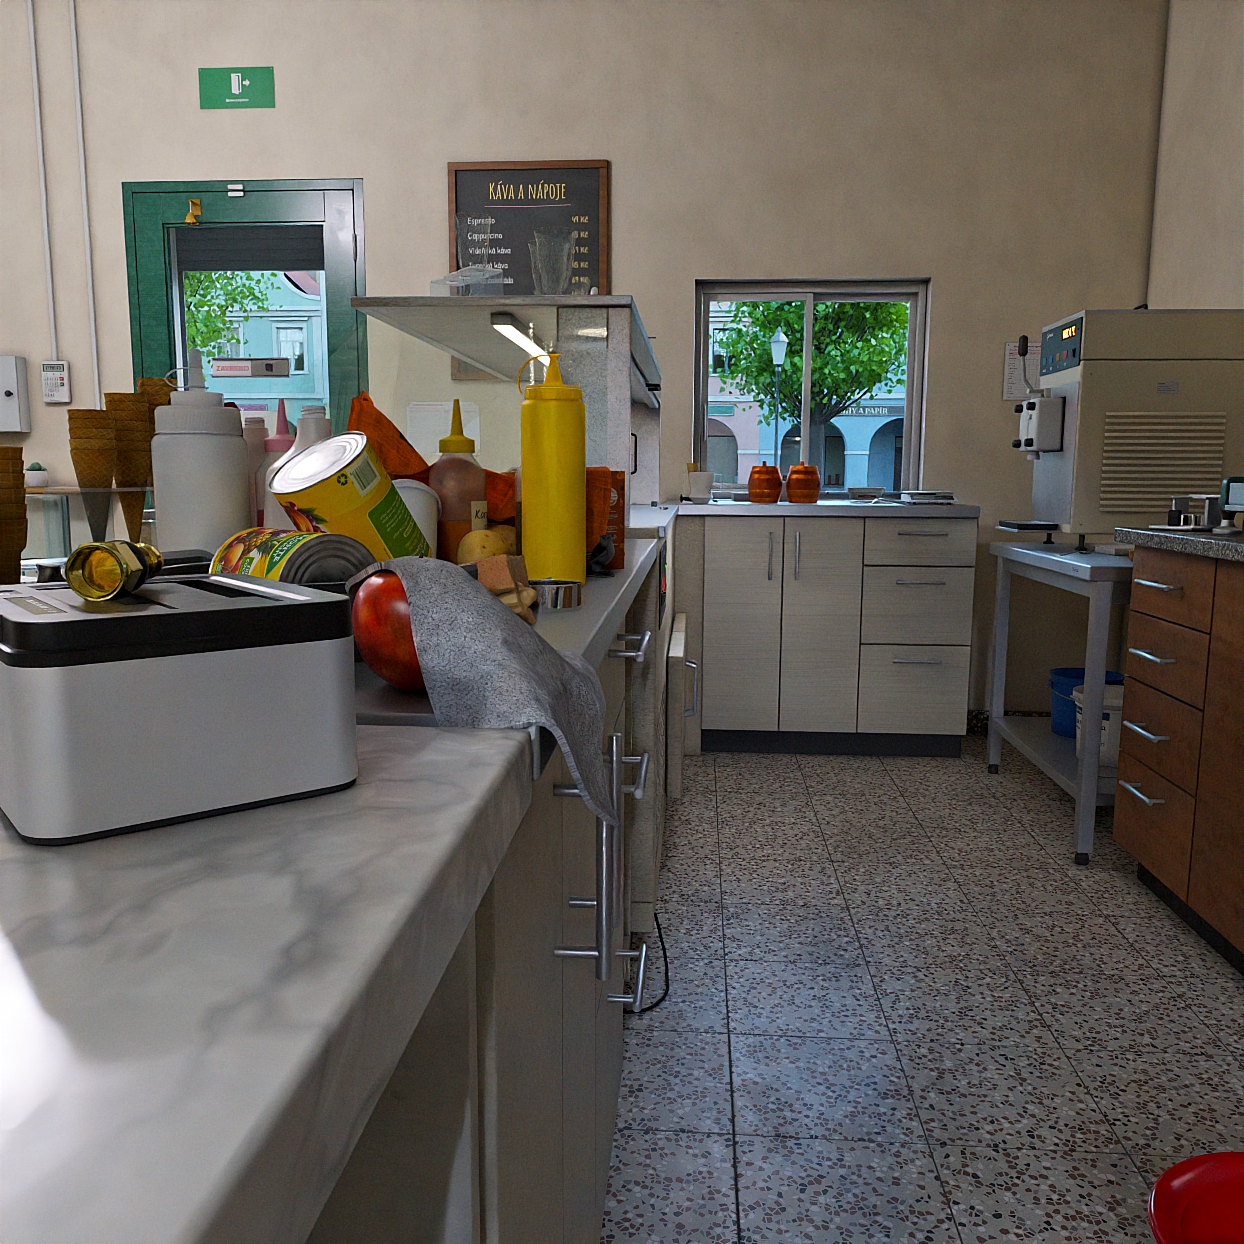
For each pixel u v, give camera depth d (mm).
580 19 3957
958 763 3770
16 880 321
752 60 3933
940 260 3986
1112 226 3925
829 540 3697
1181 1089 1772
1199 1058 1867
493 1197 584
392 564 576
